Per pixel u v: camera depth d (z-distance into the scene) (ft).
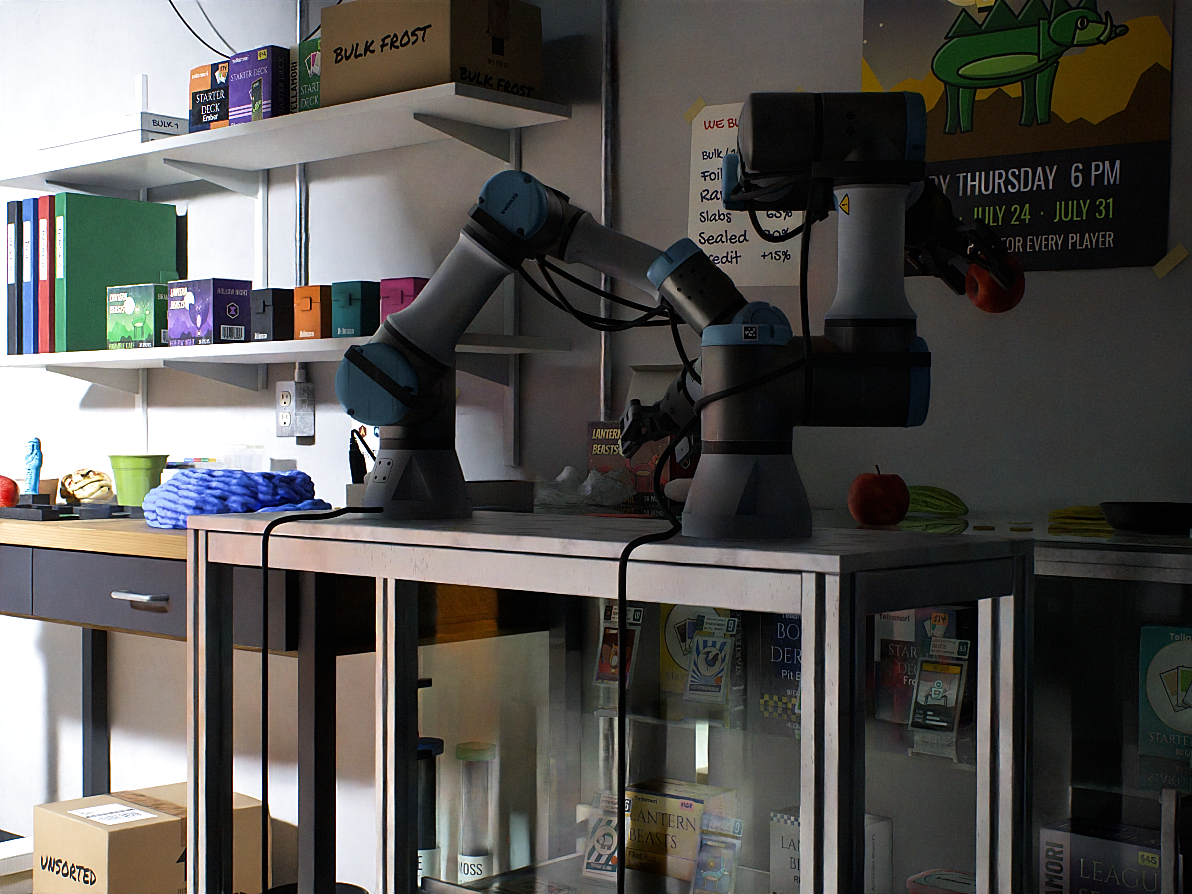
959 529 7.625
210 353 9.910
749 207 5.682
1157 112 7.079
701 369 6.036
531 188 5.944
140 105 11.961
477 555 5.598
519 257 6.075
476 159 9.792
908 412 5.399
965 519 7.605
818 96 5.390
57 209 11.033
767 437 5.391
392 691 7.345
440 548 5.722
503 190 5.962
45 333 11.144
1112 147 7.212
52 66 12.827
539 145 9.457
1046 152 7.414
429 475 6.436
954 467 7.739
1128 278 7.178
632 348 9.017
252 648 8.287
